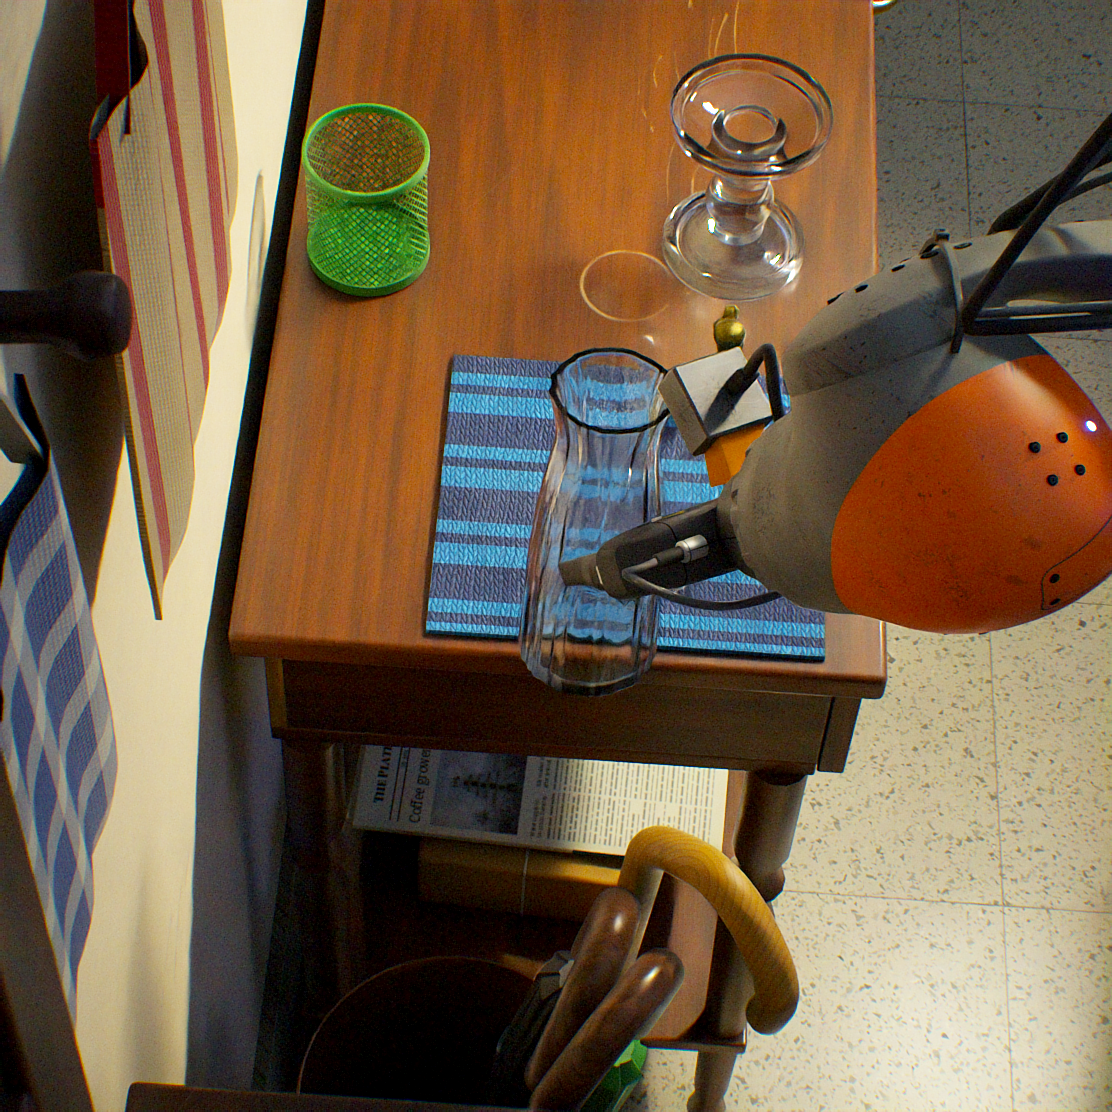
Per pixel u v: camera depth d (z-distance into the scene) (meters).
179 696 1.495
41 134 1.010
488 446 1.660
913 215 2.818
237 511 1.706
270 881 2.083
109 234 0.972
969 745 2.433
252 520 1.624
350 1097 1.300
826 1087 2.229
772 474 1.201
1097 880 2.356
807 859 2.356
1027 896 2.344
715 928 2.102
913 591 1.118
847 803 2.392
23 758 0.853
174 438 1.120
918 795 2.400
